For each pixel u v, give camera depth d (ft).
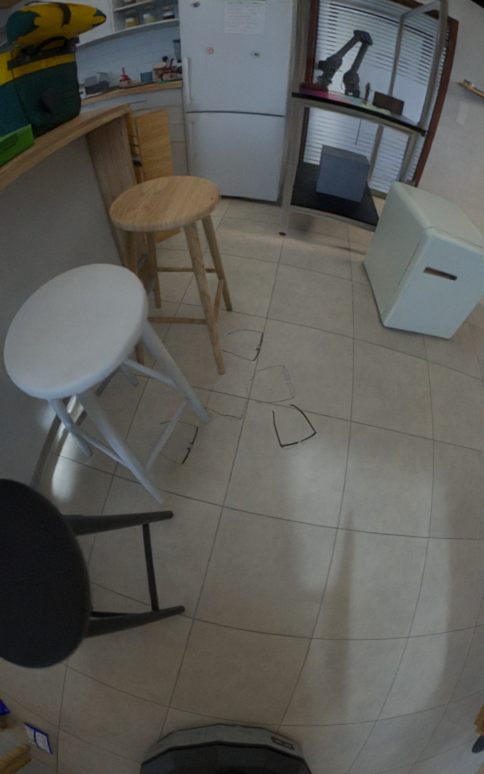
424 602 2.571
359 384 3.847
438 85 2.556
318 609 2.682
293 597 2.761
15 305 2.329
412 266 3.147
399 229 3.332
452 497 3.128
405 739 1.529
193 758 1.328
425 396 3.767
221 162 5.004
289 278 4.693
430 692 1.898
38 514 1.150
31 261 2.347
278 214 5.623
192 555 2.984
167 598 2.766
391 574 2.789
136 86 3.564
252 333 4.192
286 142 5.092
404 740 1.522
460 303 3.393
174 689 2.248
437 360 4.039
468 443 3.437
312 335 4.184
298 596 2.763
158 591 2.798
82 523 1.465
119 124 2.093
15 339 1.587
